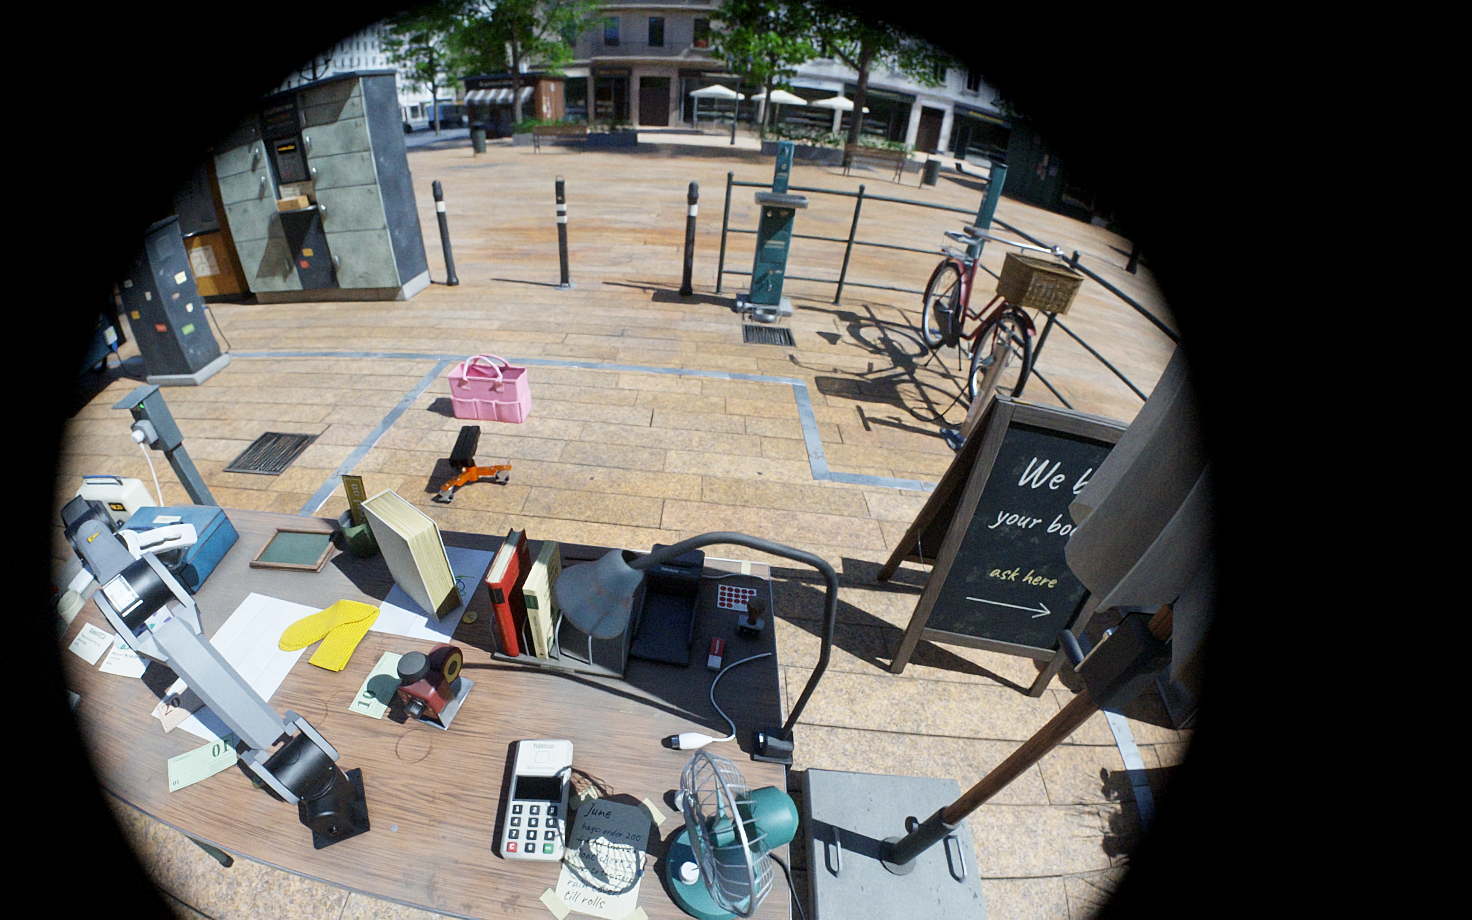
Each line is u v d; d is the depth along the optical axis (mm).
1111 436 1202
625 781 736
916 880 1202
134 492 1195
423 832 673
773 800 513
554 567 828
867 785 1390
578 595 476
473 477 2418
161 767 703
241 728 539
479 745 770
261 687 823
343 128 3463
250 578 1005
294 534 1096
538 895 623
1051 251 2533
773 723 805
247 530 1113
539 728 793
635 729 795
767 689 850
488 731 787
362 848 652
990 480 1351
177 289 2991
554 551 815
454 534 1114
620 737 785
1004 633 1567
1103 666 646
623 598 481
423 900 610
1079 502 609
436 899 612
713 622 951
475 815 694
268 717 563
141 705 777
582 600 474
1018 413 1242
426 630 924
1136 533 508
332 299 4538
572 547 1091
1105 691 638
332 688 830
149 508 1032
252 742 551
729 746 777
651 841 676
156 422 1435
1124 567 534
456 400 2837
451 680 797
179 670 490
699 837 492
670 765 754
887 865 1227
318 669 856
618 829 686
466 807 701
